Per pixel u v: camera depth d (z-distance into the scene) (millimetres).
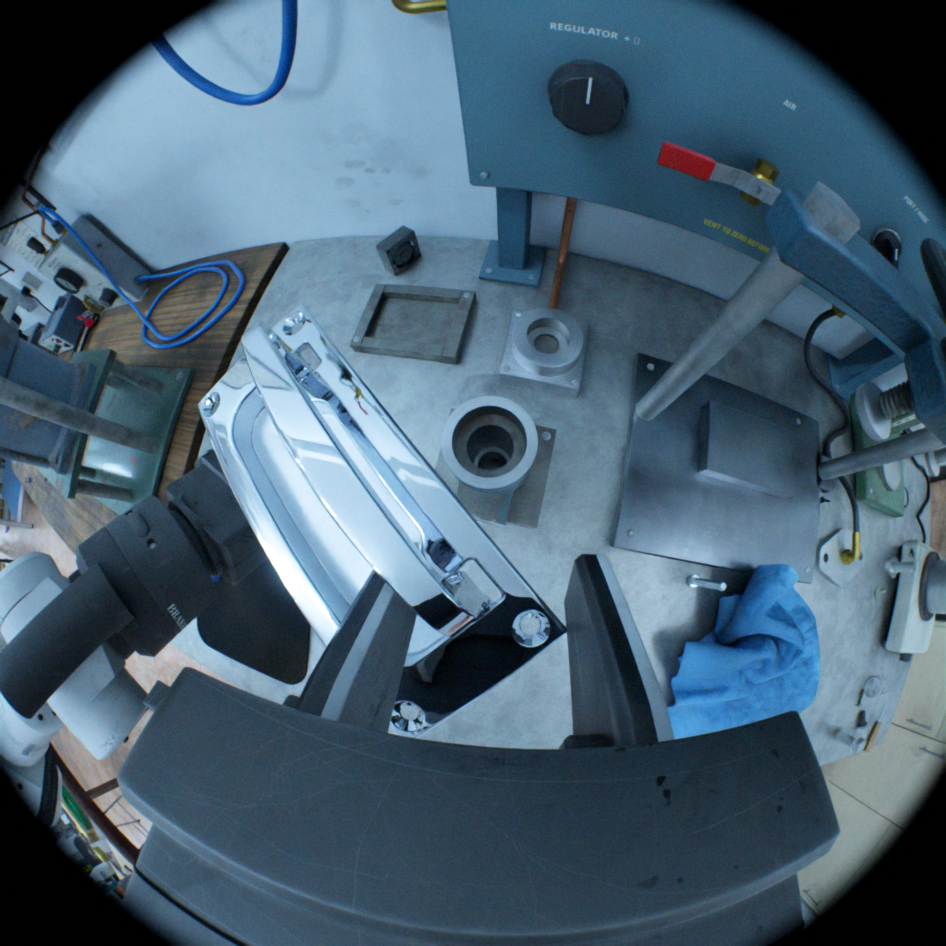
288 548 99
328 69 139
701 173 129
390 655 72
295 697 53
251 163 247
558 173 200
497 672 89
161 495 355
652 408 280
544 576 307
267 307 383
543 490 292
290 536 104
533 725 284
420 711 89
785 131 79
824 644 260
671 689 278
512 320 327
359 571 108
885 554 263
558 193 221
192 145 189
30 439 179
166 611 143
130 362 408
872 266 60
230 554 187
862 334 247
